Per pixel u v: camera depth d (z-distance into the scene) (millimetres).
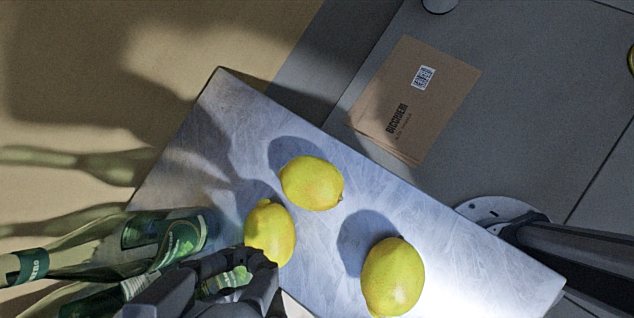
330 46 847
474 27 1187
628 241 558
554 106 1067
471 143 1115
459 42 1192
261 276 173
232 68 512
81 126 333
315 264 363
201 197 419
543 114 1071
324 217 370
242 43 496
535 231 812
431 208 341
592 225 979
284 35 598
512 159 1071
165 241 288
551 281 301
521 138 1076
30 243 362
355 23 918
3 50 239
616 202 973
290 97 805
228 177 413
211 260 206
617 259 542
